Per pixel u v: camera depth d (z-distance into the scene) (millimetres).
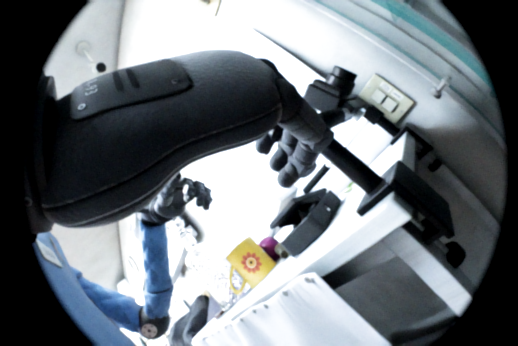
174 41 884
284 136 158
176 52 898
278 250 463
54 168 52
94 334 212
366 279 704
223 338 460
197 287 1604
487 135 400
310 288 234
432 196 181
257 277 483
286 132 154
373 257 201
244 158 830
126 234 2398
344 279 230
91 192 55
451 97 397
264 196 814
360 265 213
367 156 536
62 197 52
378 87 505
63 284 254
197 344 570
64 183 52
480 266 471
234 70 82
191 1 759
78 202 54
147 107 65
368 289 711
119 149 58
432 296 579
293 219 402
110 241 2588
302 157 139
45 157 51
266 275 483
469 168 443
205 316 1183
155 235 519
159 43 948
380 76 500
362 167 200
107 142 57
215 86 75
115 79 69
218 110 73
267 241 589
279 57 620
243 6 646
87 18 930
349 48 519
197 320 1154
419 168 512
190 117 69
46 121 54
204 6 724
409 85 469
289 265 325
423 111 469
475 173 437
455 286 158
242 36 686
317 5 486
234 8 667
